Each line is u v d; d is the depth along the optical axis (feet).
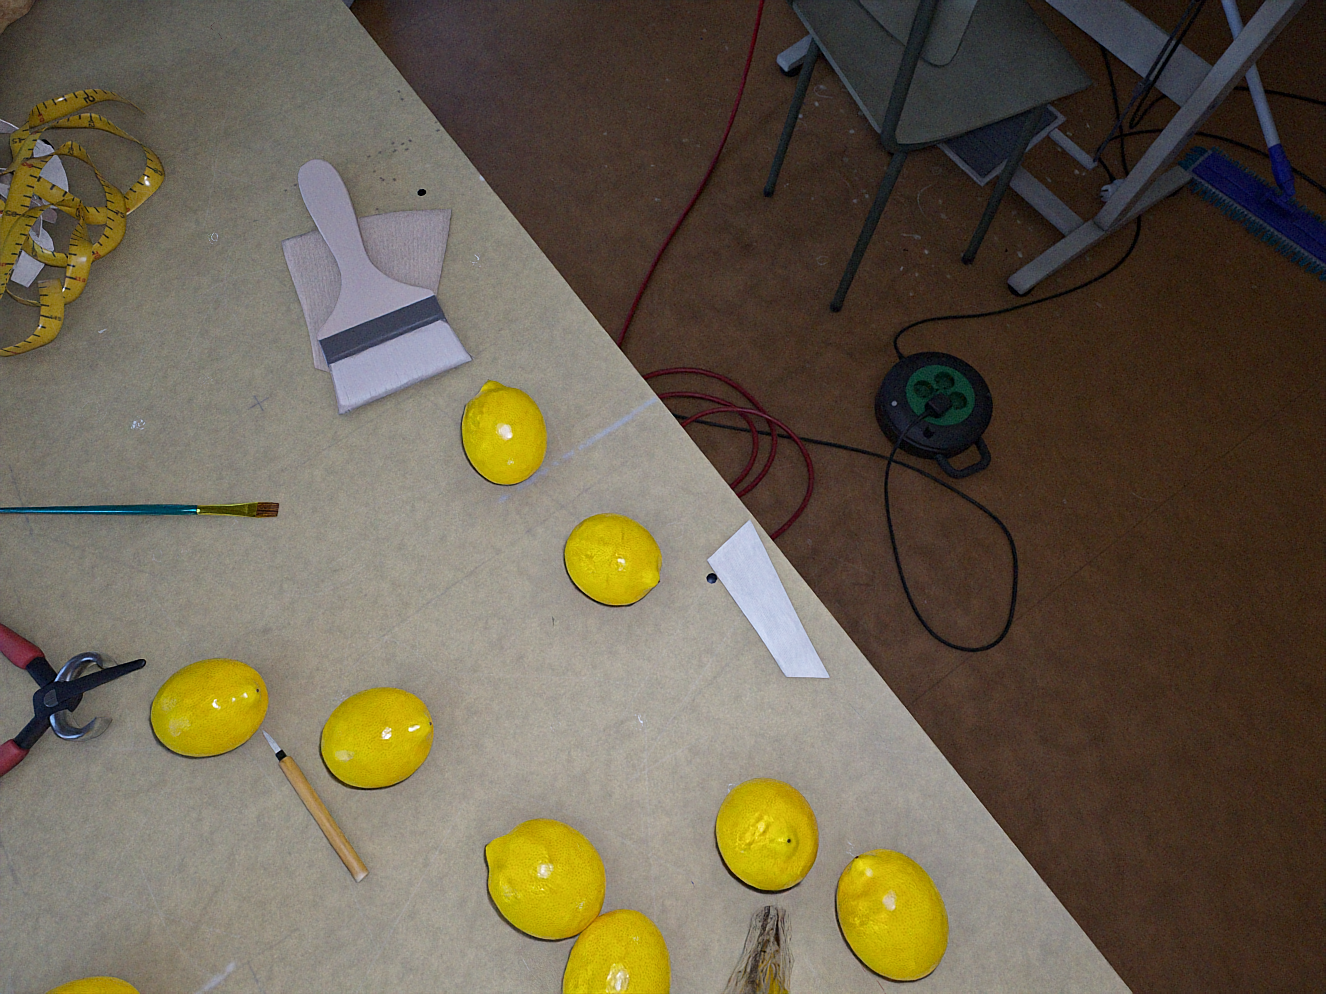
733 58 6.005
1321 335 5.062
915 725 1.641
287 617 1.734
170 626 1.728
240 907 1.523
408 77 5.952
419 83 5.928
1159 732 4.163
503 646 1.707
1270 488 4.673
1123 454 4.760
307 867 1.548
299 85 2.325
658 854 1.553
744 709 1.655
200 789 1.603
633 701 1.663
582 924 1.385
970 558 4.524
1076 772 4.092
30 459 1.880
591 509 1.824
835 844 1.558
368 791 1.600
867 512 4.632
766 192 5.466
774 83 5.906
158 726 1.479
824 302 5.179
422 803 1.591
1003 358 5.013
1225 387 4.926
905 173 5.578
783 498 4.668
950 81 3.899
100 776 1.613
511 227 2.127
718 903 1.521
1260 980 3.742
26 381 1.959
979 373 4.749
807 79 4.565
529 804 1.589
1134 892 3.884
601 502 1.830
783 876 1.347
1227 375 4.958
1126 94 5.844
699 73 5.949
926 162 5.614
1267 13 3.712
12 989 1.475
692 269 5.283
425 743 1.500
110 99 2.300
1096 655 4.315
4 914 1.521
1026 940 1.494
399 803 1.591
